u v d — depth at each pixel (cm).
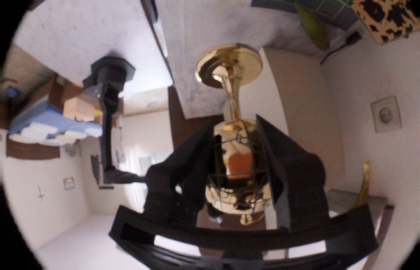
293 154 6.1
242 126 12.0
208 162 10.9
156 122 272.0
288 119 21.0
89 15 13.6
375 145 18.6
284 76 22.6
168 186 5.9
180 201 6.5
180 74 29.1
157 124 271.8
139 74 48.6
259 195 9.5
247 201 9.6
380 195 14.7
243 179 9.5
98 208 197.8
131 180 33.5
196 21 15.1
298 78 23.5
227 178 9.8
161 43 100.1
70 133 113.4
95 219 166.5
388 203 11.4
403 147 10.1
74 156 174.1
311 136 21.7
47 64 14.9
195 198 9.0
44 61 12.9
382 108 15.8
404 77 7.9
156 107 263.9
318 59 28.0
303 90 23.2
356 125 24.7
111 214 205.3
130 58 37.1
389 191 12.2
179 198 6.5
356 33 13.7
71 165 168.9
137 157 235.5
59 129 92.3
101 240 107.0
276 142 7.4
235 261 5.6
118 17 19.5
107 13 16.5
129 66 40.0
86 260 49.9
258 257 9.0
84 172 205.4
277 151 6.7
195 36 18.3
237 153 10.2
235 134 11.3
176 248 130.1
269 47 23.4
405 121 9.5
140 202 218.1
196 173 10.0
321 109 23.6
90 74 34.1
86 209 172.0
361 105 22.3
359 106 23.0
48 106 48.2
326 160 21.8
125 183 31.7
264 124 9.4
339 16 11.7
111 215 204.7
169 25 14.6
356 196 21.7
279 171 5.8
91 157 204.4
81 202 164.8
